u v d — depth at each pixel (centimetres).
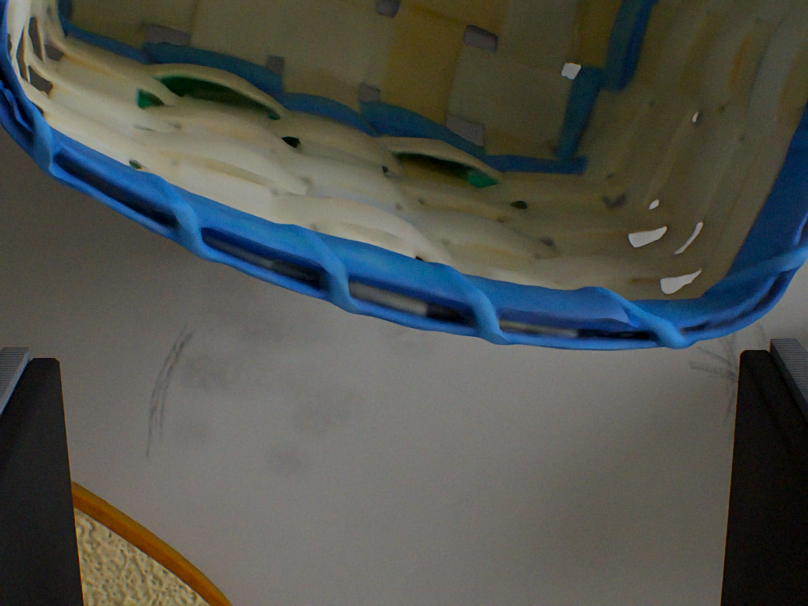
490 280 34.2
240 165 34.6
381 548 45.1
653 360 46.3
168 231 30.9
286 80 41.2
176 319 42.7
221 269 42.8
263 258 31.8
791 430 9.4
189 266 42.6
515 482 45.8
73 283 41.9
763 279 34.7
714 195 37.7
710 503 47.4
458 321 33.3
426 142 40.4
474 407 45.1
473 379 45.0
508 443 45.5
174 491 43.4
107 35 39.9
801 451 9.2
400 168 39.4
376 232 34.5
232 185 34.3
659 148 39.9
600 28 43.5
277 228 32.4
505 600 46.2
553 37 43.7
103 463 42.8
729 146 37.7
